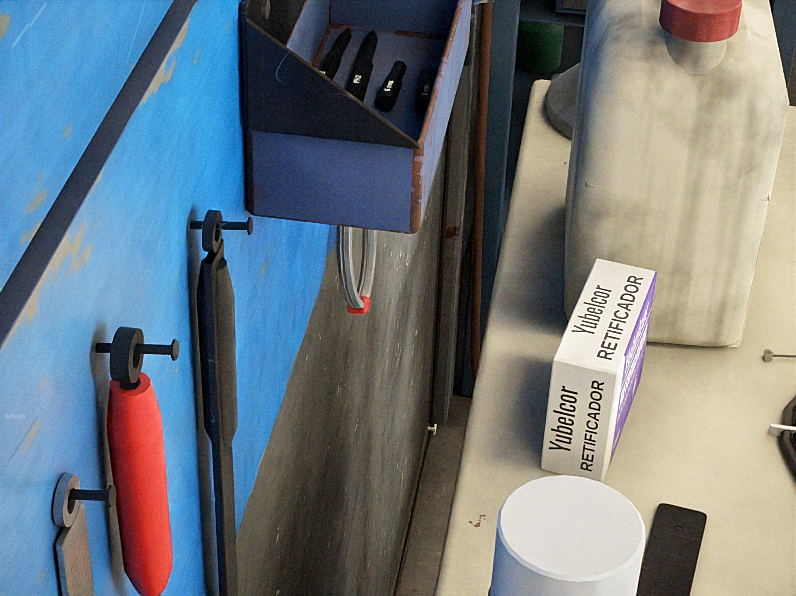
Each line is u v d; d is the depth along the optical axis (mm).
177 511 648
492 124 2254
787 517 1001
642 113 1021
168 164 569
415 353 2167
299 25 760
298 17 758
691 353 1126
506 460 1034
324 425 1416
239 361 734
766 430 1065
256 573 1169
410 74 803
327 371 1394
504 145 2272
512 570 698
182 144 585
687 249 1078
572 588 686
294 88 661
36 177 436
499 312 1156
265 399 809
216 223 609
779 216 1264
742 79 1010
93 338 505
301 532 1358
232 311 632
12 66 408
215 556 733
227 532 700
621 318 1006
